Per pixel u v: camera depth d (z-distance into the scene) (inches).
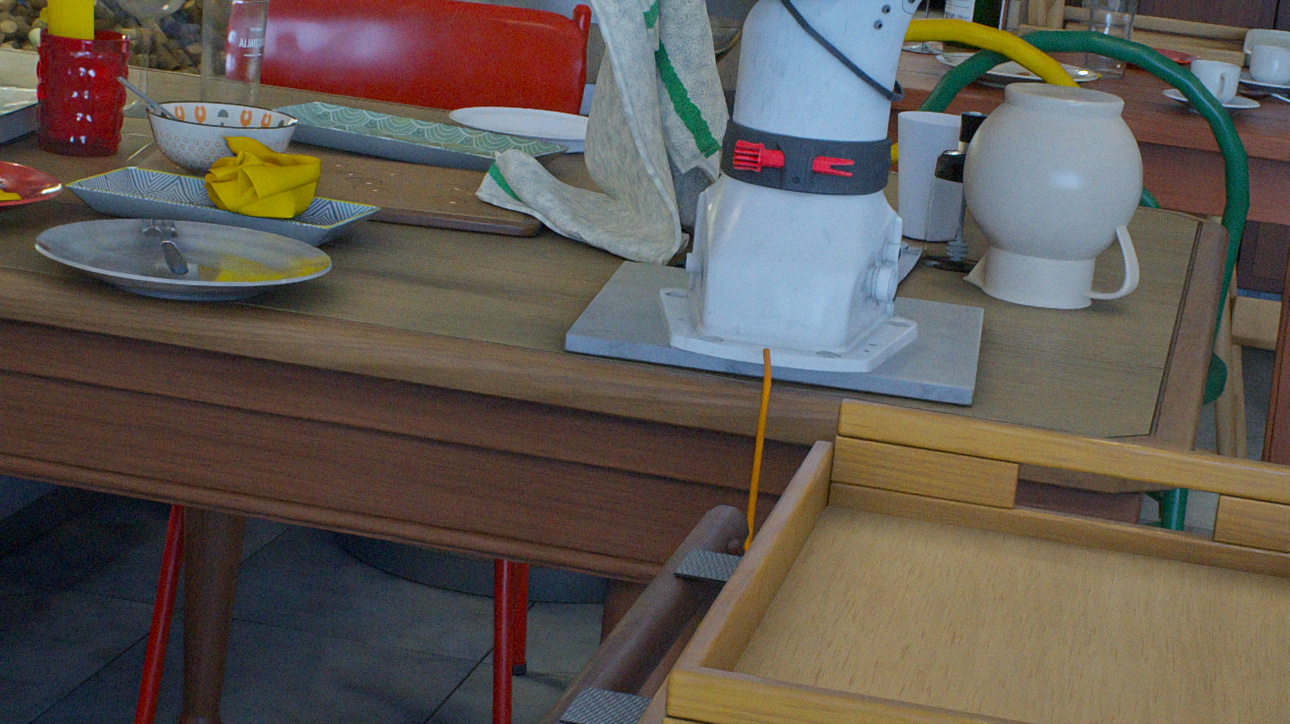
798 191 78.26
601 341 77.18
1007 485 57.35
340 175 97.69
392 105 117.28
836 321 76.79
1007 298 90.82
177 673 136.45
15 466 81.99
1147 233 106.23
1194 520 182.85
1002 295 90.99
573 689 47.42
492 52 133.89
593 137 95.54
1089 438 56.93
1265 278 235.92
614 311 80.58
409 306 81.01
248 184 85.71
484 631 147.08
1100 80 152.00
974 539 56.92
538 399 76.73
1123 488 73.93
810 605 51.62
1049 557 56.24
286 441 80.32
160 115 91.87
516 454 78.89
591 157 96.40
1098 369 82.49
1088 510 75.10
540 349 77.60
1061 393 78.99
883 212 80.22
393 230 91.57
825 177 78.34
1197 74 142.40
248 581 150.94
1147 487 74.40
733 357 76.24
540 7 144.30
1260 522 56.46
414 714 134.47
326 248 87.68
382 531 79.94
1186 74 129.53
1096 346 85.58
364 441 79.80
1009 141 89.23
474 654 143.48
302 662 139.77
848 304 76.91
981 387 78.68
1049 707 47.59
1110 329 88.26
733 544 57.07
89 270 77.23
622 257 91.22
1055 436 56.97
